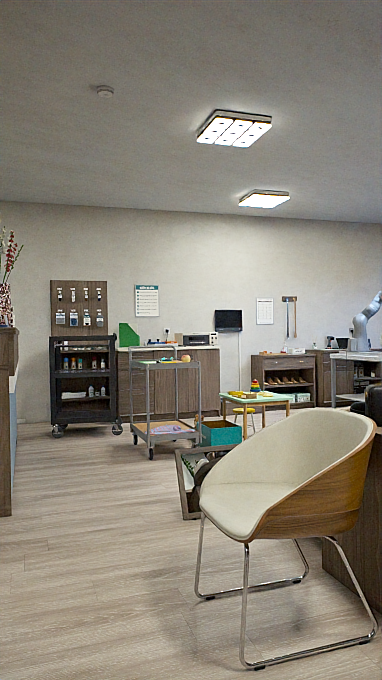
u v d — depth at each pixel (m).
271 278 7.328
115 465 4.194
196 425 5.148
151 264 6.776
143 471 3.996
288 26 2.759
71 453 4.645
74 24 2.709
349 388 7.181
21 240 6.265
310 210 6.981
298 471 2.155
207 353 6.461
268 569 2.313
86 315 6.411
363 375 7.539
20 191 5.823
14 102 3.602
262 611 1.967
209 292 7.032
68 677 1.607
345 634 1.809
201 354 6.436
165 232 6.837
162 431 4.524
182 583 2.198
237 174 5.333
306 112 3.849
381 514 1.918
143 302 6.727
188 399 6.382
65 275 6.429
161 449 4.744
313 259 7.543
